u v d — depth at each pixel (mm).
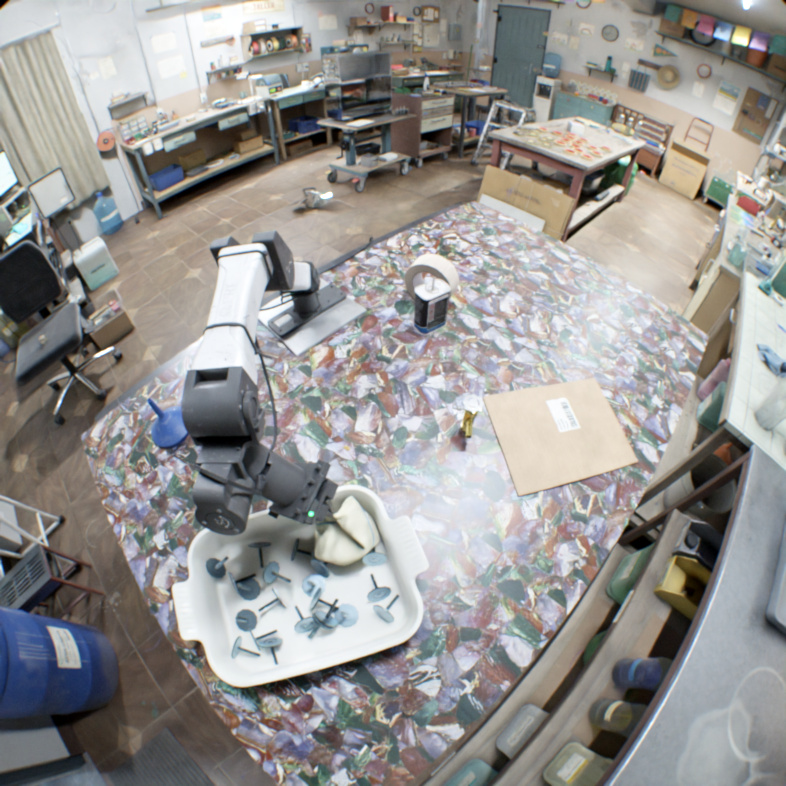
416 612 460
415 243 1070
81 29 1621
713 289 1398
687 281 2534
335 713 422
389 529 525
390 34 3923
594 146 2256
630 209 3282
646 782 319
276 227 2828
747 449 721
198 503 330
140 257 2721
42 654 701
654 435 687
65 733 777
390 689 446
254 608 503
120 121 2479
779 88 2160
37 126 1883
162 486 627
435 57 4725
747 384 797
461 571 552
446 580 545
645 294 967
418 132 3170
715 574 538
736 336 941
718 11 1891
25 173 2063
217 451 369
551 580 536
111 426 702
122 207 3176
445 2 3956
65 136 2151
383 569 546
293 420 715
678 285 2482
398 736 403
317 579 532
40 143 2003
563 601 514
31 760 551
